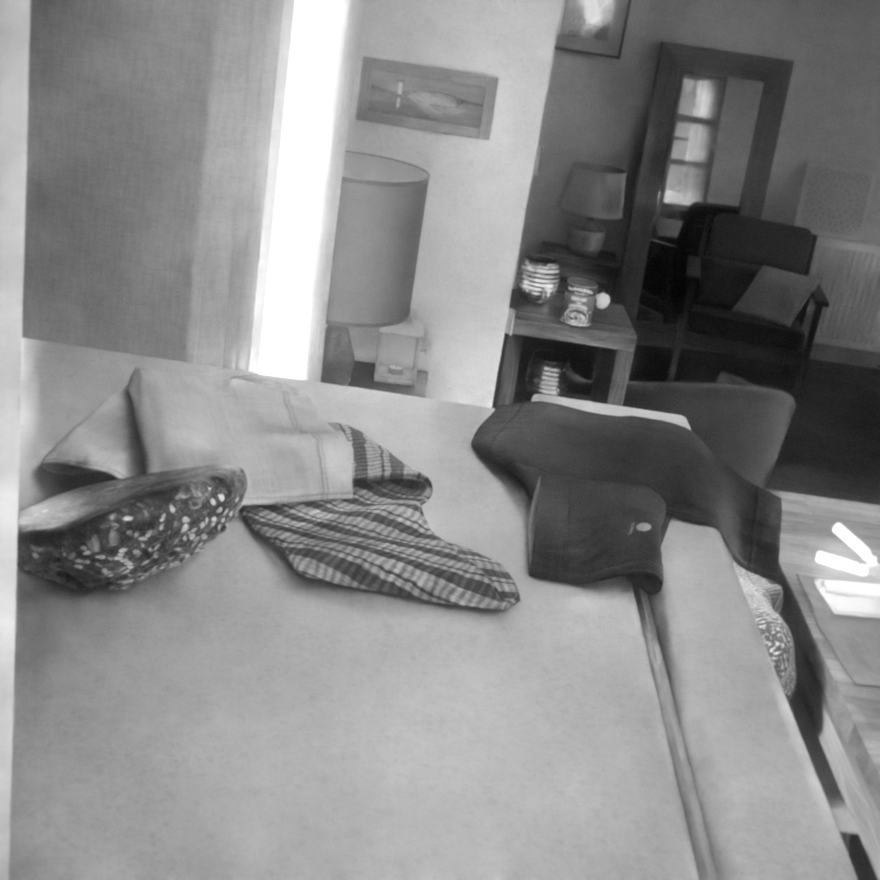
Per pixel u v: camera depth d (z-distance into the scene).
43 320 1.000
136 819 0.441
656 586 0.647
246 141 1.079
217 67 0.898
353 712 0.520
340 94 1.860
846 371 6.888
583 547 0.671
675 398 3.792
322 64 1.760
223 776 0.470
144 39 0.908
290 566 0.627
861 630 2.455
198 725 0.496
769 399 3.857
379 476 0.711
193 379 0.769
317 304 1.982
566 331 3.464
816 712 2.348
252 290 1.211
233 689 0.522
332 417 0.821
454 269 3.214
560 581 0.652
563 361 3.679
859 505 3.063
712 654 0.608
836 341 6.877
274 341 1.897
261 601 0.592
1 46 0.202
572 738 0.526
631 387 3.852
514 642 0.591
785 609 2.619
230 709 0.509
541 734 0.525
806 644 2.441
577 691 0.560
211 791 0.461
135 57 0.913
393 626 0.588
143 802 0.450
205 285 1.040
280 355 1.908
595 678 0.572
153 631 0.554
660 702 0.579
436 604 0.613
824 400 6.340
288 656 0.552
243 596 0.593
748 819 0.493
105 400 0.791
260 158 1.162
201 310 1.047
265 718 0.507
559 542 0.678
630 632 0.616
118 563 0.534
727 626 0.636
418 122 3.047
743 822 0.490
